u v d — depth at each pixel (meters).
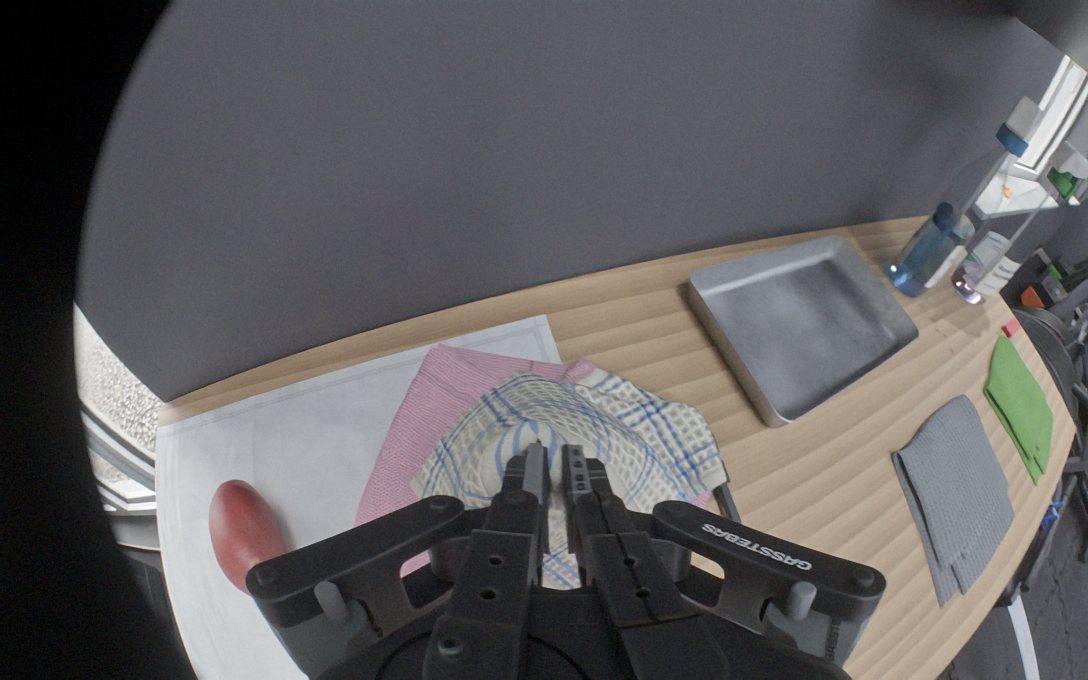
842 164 0.345
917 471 0.259
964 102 0.322
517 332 0.279
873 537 0.231
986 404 0.325
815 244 0.371
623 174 0.258
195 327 0.137
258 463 0.163
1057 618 0.746
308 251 0.176
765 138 0.280
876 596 0.053
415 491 0.181
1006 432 0.308
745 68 0.218
